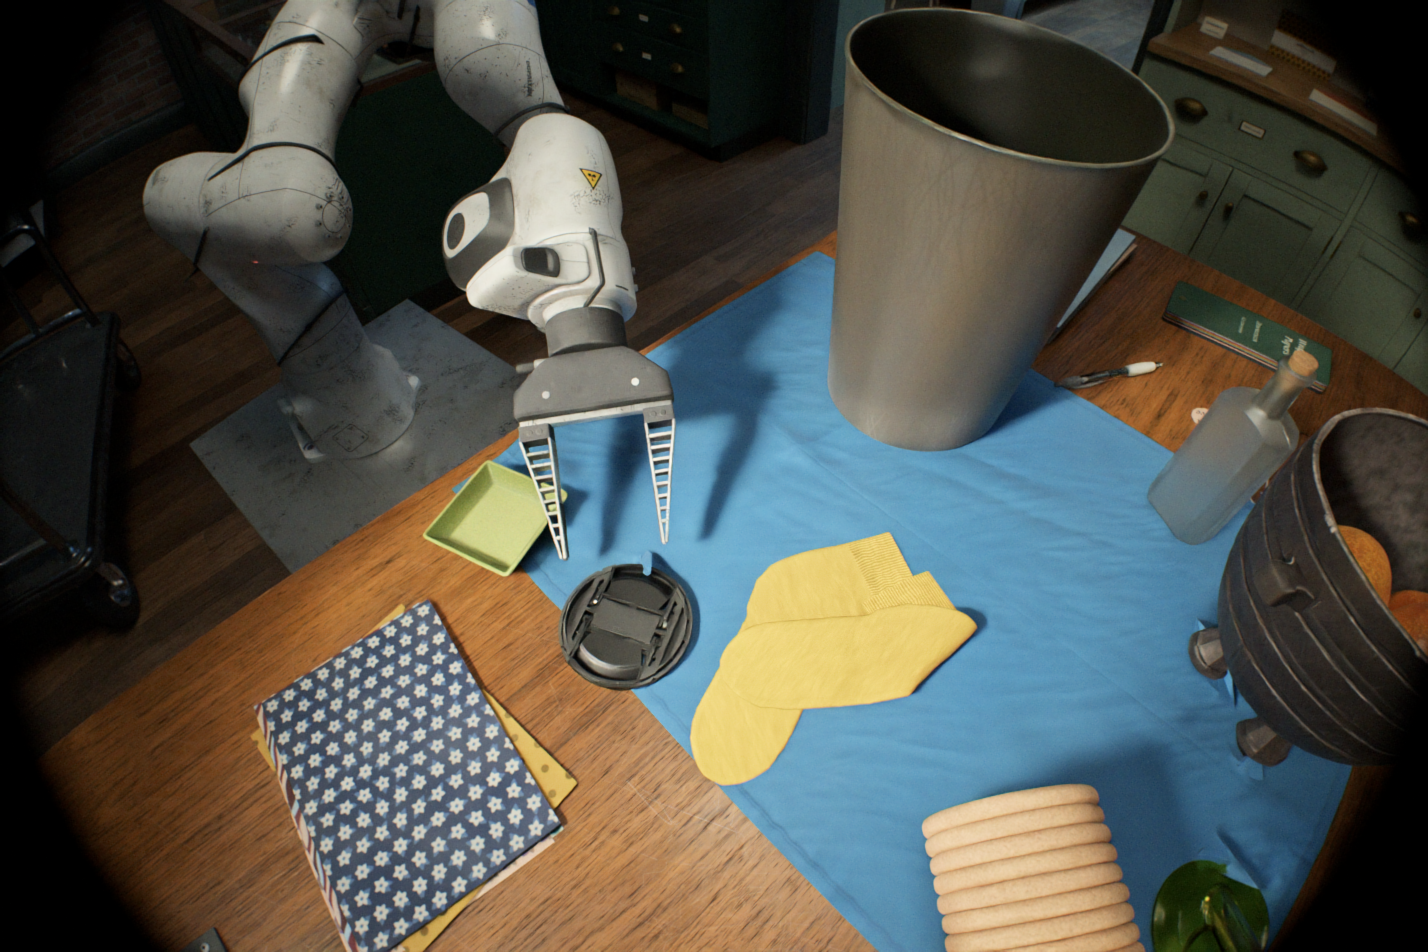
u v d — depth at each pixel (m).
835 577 0.502
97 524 1.309
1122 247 0.750
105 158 3.205
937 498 0.550
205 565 1.564
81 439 1.461
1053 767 0.410
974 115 0.532
